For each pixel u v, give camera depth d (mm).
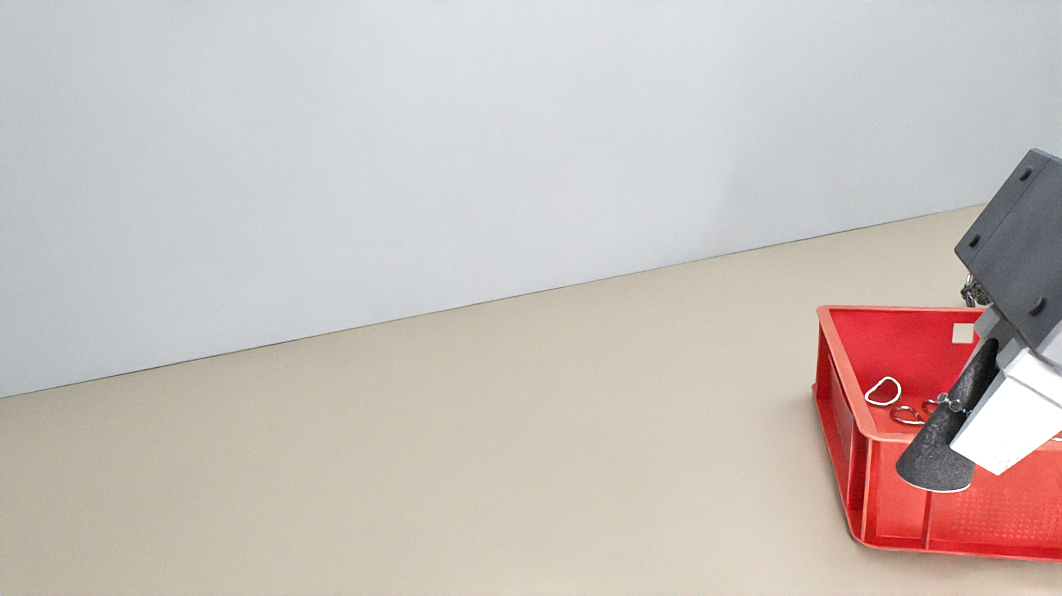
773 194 1181
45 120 746
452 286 977
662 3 1019
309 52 838
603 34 991
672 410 694
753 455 615
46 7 726
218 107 811
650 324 901
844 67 1187
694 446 632
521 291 1023
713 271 1088
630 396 724
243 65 812
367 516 558
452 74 915
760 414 679
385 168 905
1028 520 474
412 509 564
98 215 784
